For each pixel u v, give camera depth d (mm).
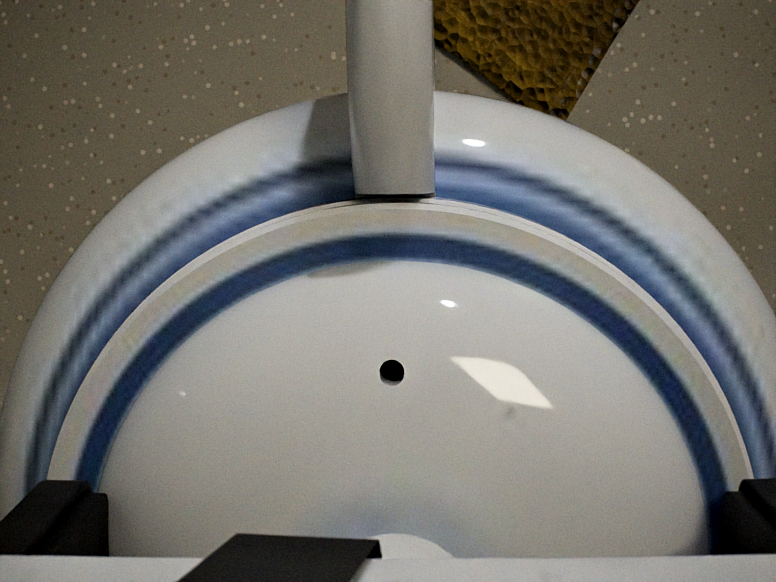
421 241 155
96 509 148
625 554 148
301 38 266
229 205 166
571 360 149
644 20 263
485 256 155
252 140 170
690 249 167
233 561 80
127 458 153
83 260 173
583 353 150
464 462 145
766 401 168
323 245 155
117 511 153
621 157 172
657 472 150
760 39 263
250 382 148
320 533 146
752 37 263
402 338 147
